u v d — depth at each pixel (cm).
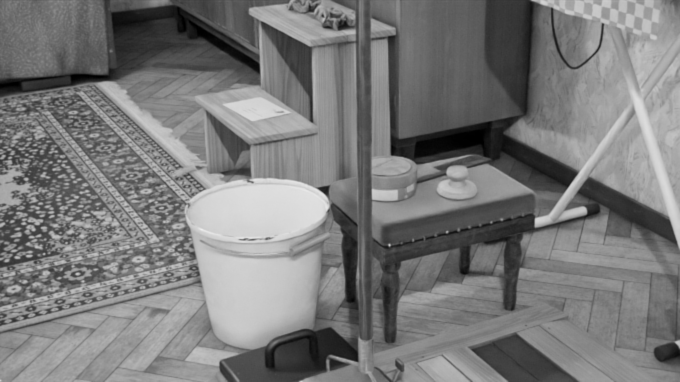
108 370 192.7
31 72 349.7
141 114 327.5
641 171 243.5
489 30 264.2
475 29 262.0
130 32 428.3
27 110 333.4
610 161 252.9
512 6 264.9
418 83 259.7
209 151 277.8
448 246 194.6
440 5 254.6
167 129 314.9
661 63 202.7
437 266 229.2
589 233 243.3
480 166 211.9
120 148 299.6
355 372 177.7
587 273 224.8
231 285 191.6
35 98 345.1
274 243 186.6
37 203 263.7
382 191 195.0
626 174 248.5
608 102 249.3
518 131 285.5
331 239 242.8
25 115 328.8
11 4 339.2
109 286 221.6
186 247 238.5
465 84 266.7
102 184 274.6
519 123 284.3
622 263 228.9
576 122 261.8
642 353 194.8
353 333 203.4
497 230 198.5
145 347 200.0
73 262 232.5
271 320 195.0
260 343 197.4
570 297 215.2
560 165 270.1
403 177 194.4
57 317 210.8
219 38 416.6
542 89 271.9
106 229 248.4
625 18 180.2
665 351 191.0
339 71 249.5
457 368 189.5
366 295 157.1
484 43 264.9
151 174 280.5
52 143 304.5
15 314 211.2
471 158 215.1
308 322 201.4
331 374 177.3
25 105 338.3
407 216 189.7
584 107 257.8
